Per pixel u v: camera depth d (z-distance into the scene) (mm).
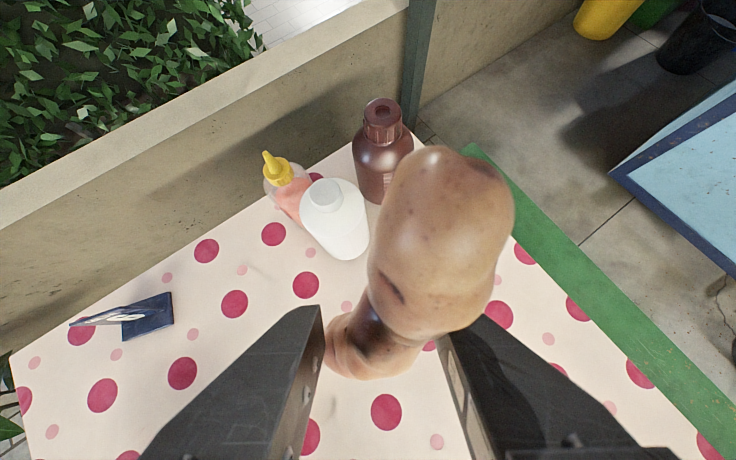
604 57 1482
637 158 874
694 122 712
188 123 735
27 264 758
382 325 97
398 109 276
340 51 839
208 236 422
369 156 309
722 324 1023
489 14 1147
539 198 1218
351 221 272
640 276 1091
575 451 55
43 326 980
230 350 366
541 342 357
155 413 344
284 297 387
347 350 112
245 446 67
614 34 1536
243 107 786
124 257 959
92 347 373
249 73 789
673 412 327
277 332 109
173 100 764
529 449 62
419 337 77
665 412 327
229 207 1094
